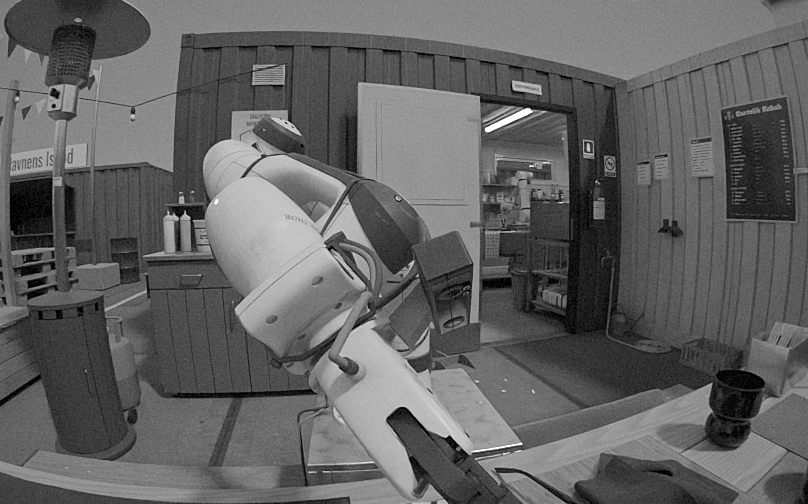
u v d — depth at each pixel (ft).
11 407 4.928
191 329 6.647
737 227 6.948
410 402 0.631
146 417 5.827
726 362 6.410
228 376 6.875
